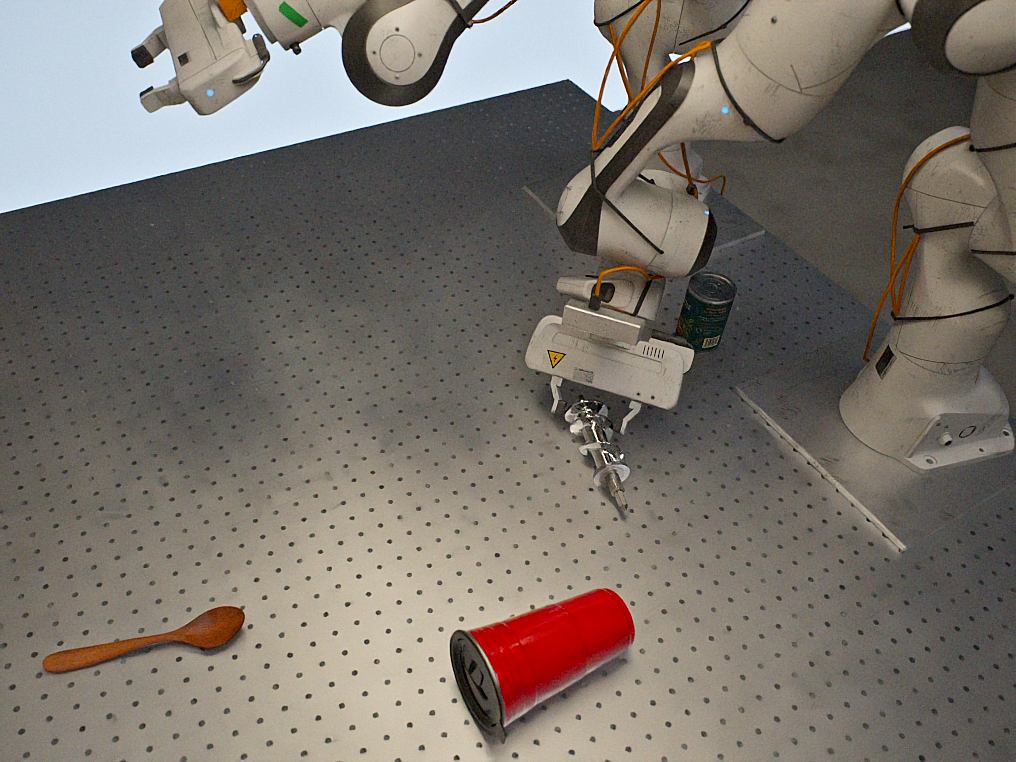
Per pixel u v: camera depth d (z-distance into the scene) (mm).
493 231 1423
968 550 1022
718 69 779
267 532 988
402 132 1632
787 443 1126
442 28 811
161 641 877
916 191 957
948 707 882
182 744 816
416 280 1323
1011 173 810
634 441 1115
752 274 1378
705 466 1091
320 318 1250
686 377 1204
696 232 947
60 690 846
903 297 2704
